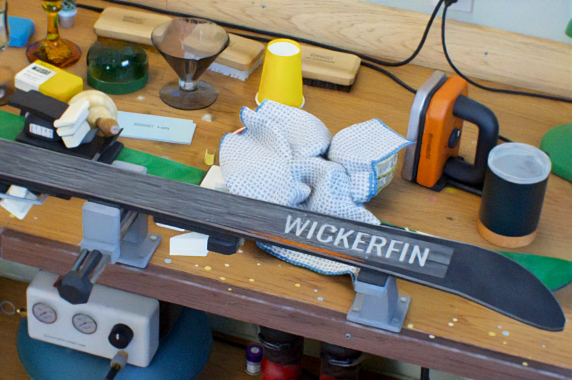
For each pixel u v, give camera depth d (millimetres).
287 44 2345
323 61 2416
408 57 2488
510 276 1871
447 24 2431
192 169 2153
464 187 2215
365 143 2165
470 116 2149
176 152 2254
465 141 2324
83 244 1945
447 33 2440
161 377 2672
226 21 2556
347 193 2089
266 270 2048
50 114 2117
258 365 2901
